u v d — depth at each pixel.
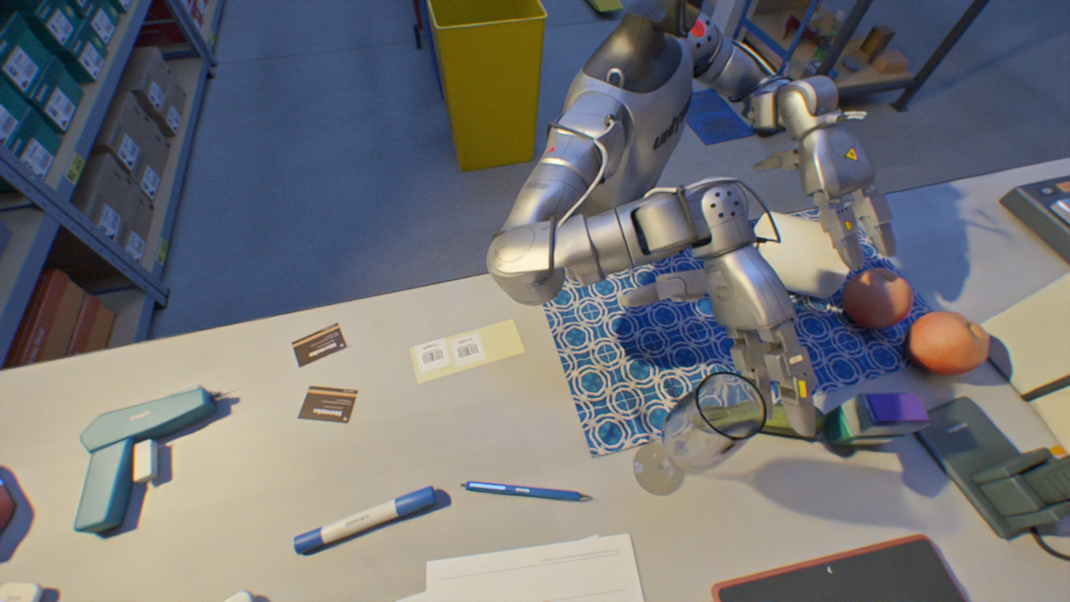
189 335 0.597
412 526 0.479
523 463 0.518
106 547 0.461
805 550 0.476
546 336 0.610
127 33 1.758
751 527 0.487
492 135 1.952
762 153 2.215
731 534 0.482
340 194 1.984
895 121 2.391
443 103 2.372
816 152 0.542
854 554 0.467
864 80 2.282
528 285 0.439
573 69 2.584
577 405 0.555
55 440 0.518
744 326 0.417
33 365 0.568
